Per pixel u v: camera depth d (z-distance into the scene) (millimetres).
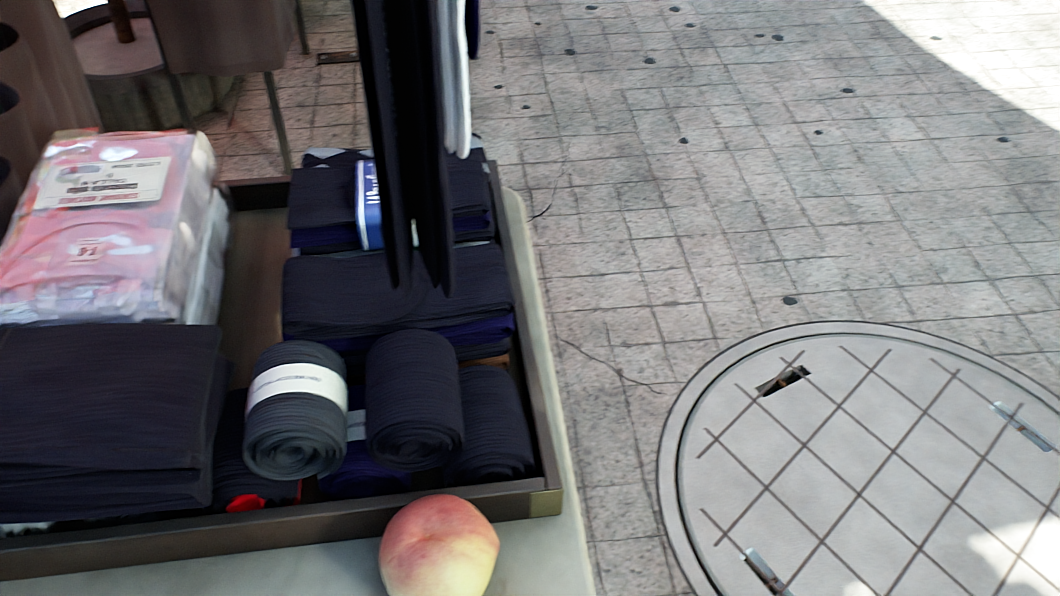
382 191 328
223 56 1832
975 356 1694
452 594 565
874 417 1585
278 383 618
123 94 2107
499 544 651
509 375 705
